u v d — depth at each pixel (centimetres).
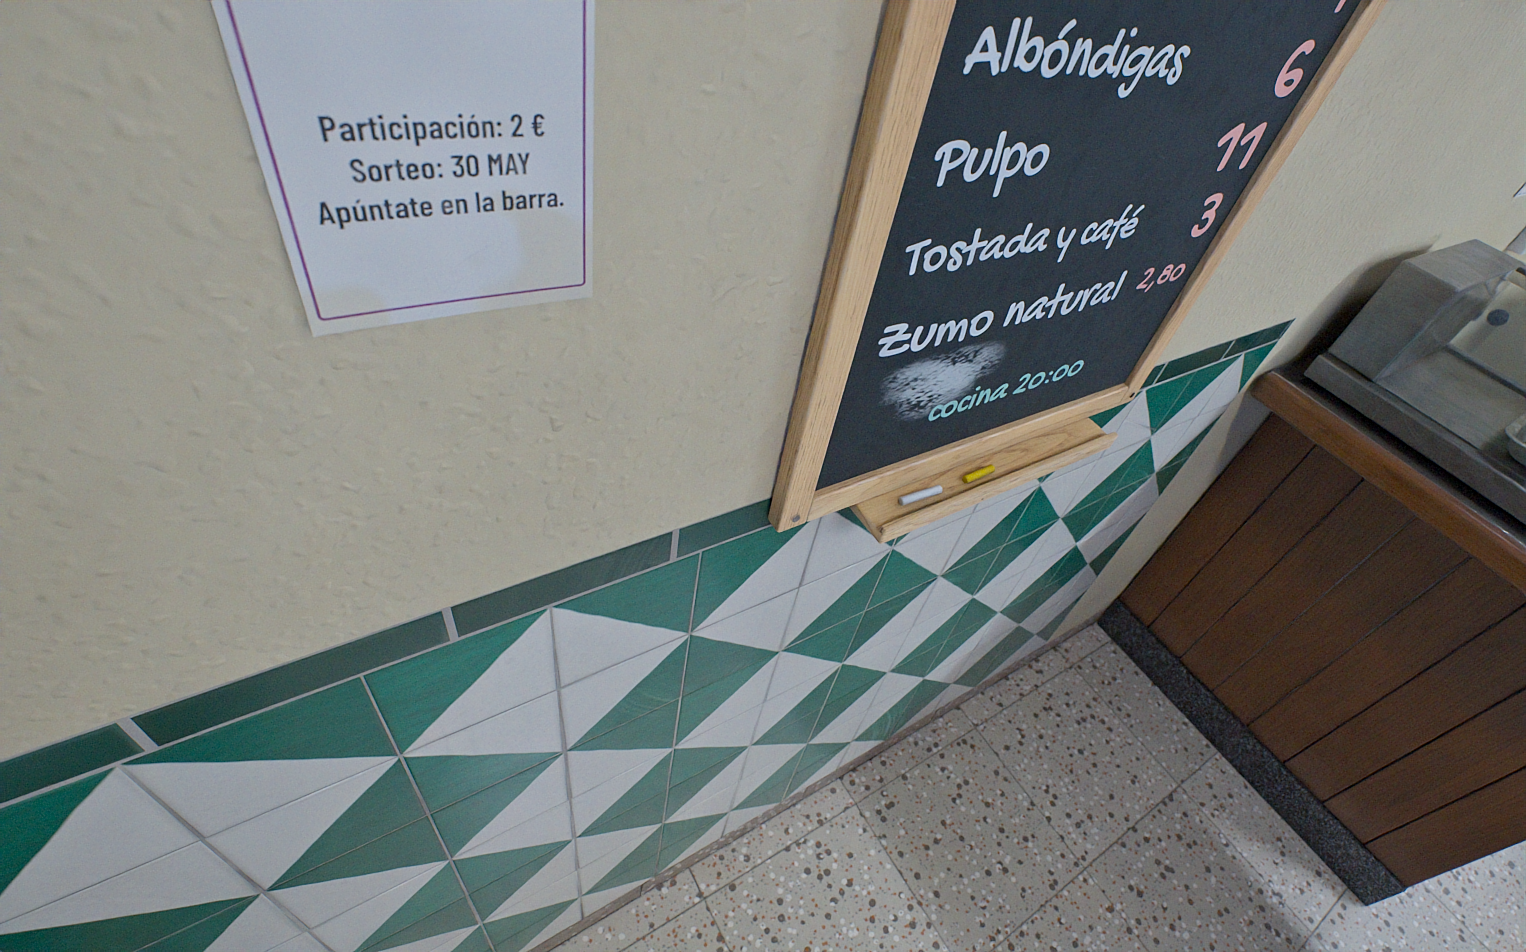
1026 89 51.1
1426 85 91.7
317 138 31.3
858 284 53.9
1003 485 84.0
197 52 27.5
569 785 92.2
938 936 153.6
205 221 31.3
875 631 116.1
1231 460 177.1
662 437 57.3
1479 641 142.9
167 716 48.6
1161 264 81.2
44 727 43.9
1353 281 132.3
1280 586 173.4
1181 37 56.4
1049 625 188.8
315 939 82.6
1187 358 110.7
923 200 53.1
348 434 42.0
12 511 34.8
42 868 51.5
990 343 72.2
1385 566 153.3
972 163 53.2
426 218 36.0
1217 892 171.7
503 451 49.3
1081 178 61.9
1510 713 141.8
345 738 60.7
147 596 41.8
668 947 142.9
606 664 76.4
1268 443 166.7
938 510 78.4
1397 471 123.2
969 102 49.0
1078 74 52.9
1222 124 68.4
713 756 114.3
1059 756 189.1
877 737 167.3
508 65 33.4
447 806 78.4
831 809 168.2
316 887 74.6
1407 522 149.5
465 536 52.7
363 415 41.7
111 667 43.7
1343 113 84.1
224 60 28.1
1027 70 49.8
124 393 34.0
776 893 153.5
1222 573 185.1
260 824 62.2
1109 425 111.5
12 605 37.8
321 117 30.8
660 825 123.5
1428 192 121.5
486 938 114.4
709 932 146.0
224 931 70.6
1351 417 132.6
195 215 30.9
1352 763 170.4
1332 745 173.2
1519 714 140.6
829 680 120.2
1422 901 179.9
